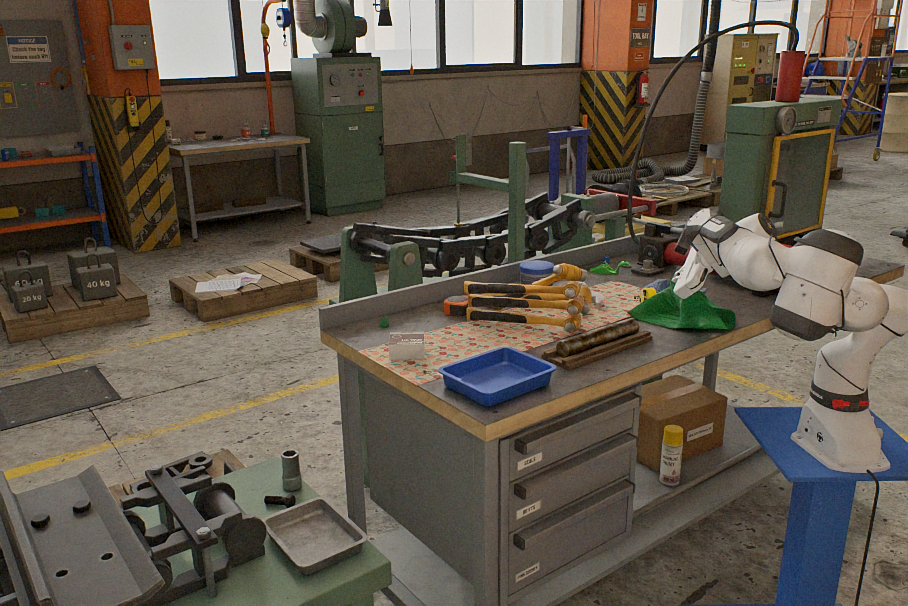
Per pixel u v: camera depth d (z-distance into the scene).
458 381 1.623
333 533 1.712
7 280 4.631
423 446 1.879
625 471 1.913
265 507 1.820
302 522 1.754
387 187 8.564
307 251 5.742
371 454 2.119
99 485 1.645
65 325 4.568
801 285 1.421
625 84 9.355
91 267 4.730
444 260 2.482
